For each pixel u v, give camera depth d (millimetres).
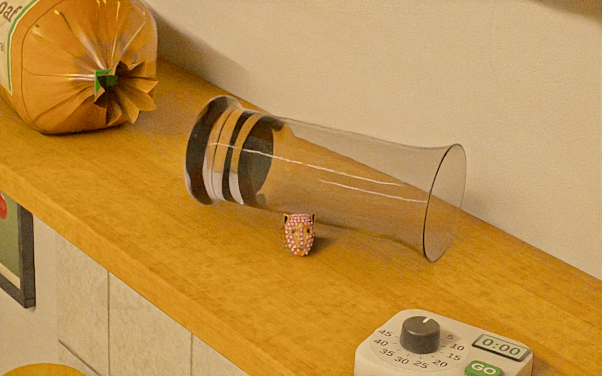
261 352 733
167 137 1011
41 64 953
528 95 853
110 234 854
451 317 779
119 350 1362
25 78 960
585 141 824
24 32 951
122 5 970
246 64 1090
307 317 770
